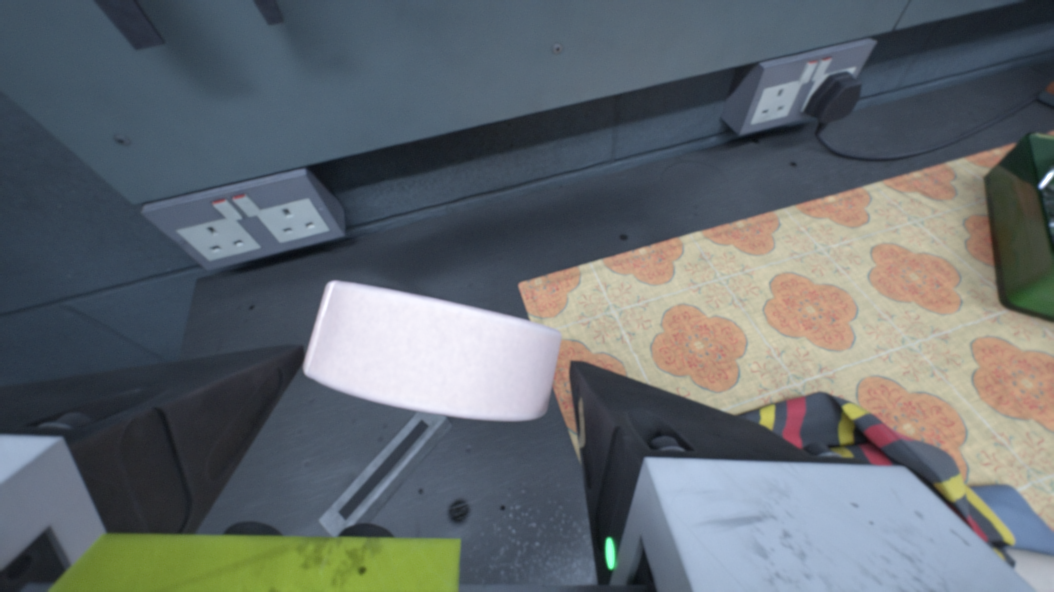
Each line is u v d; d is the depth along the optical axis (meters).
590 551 0.308
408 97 0.379
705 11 0.400
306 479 0.349
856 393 0.363
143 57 0.301
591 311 0.427
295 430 0.373
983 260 0.436
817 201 0.498
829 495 0.058
